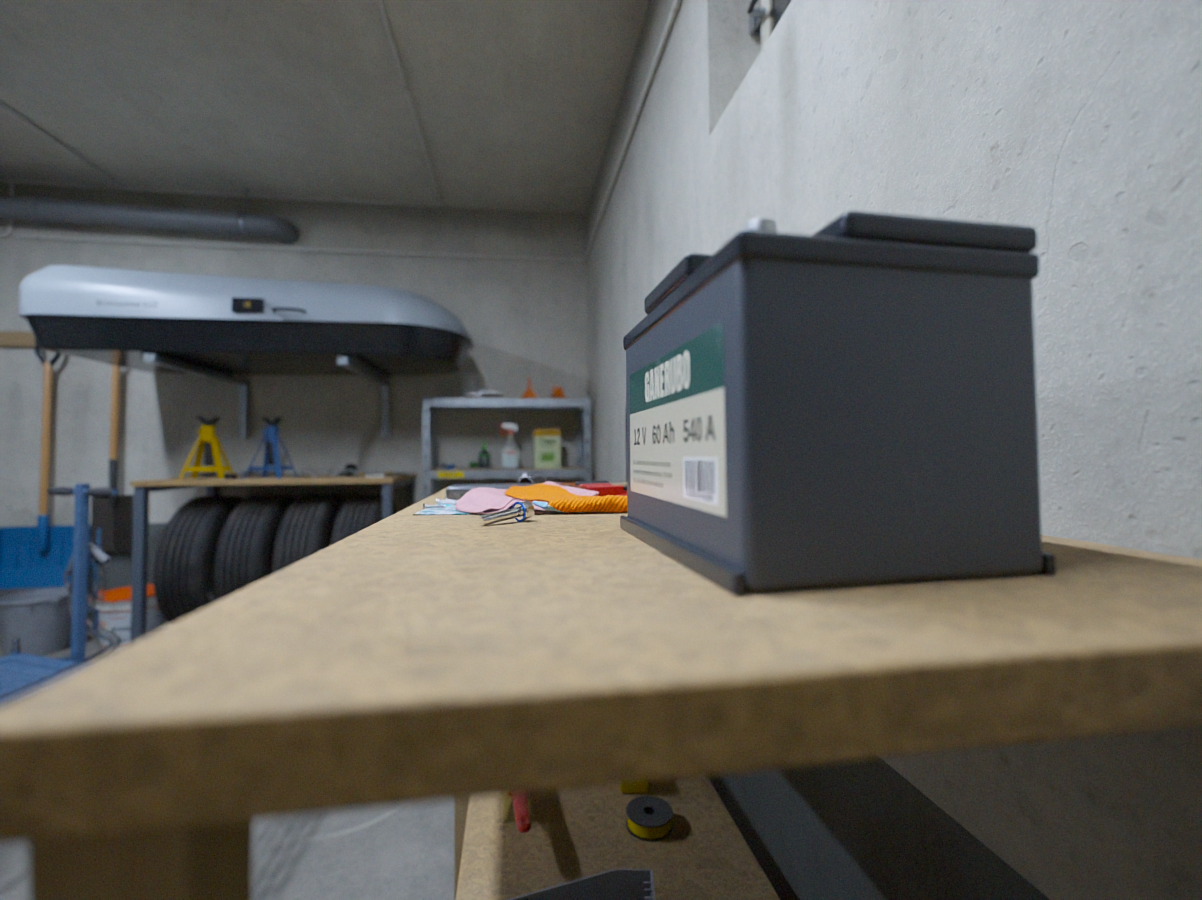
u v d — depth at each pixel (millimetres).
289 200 3028
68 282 2130
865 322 271
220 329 2204
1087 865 400
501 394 2875
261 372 2797
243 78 2054
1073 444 409
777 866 877
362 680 162
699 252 1253
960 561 277
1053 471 424
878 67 628
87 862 144
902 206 591
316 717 145
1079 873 406
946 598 246
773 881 890
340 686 157
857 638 195
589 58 1970
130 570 2840
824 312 267
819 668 169
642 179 1815
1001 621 212
